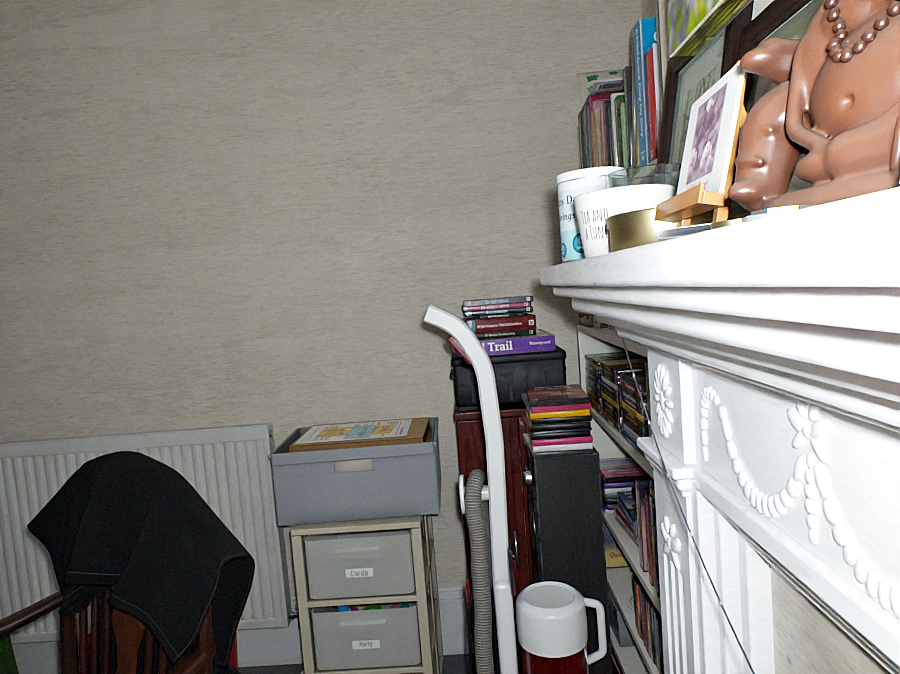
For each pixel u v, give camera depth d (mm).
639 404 1201
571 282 583
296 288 1948
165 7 1892
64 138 1932
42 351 1988
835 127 244
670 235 305
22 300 1977
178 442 1905
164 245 1950
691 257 273
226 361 1973
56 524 1179
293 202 1928
